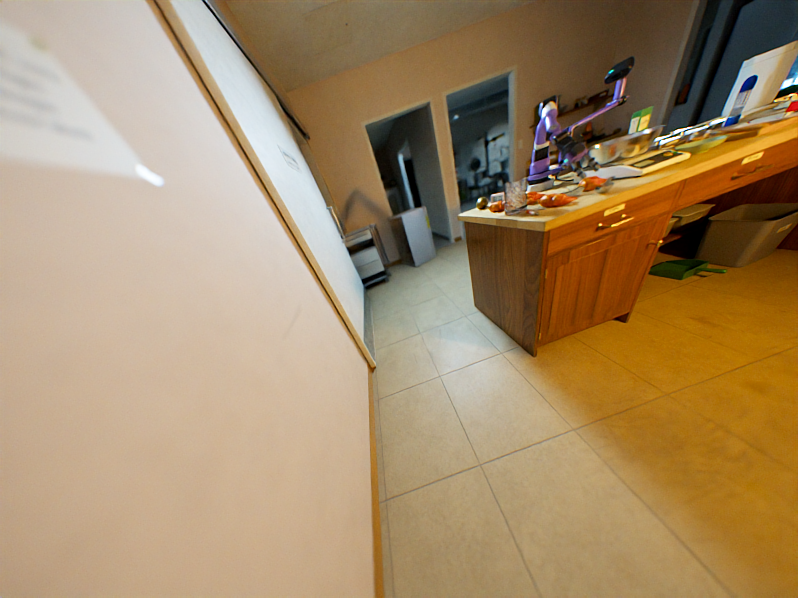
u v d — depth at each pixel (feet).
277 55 5.516
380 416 3.513
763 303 3.076
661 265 4.451
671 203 2.486
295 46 5.450
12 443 0.546
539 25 7.452
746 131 2.530
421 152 10.911
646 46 7.463
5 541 0.496
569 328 3.322
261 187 2.551
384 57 7.122
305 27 5.026
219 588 0.838
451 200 9.911
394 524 2.300
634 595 1.543
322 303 3.145
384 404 3.693
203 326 1.175
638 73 7.877
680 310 3.411
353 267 6.619
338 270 4.384
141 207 1.081
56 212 0.776
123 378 0.789
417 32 6.561
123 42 1.347
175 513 0.794
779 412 2.094
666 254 4.718
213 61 2.210
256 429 1.265
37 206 0.736
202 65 2.027
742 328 2.875
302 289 2.633
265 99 3.679
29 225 0.704
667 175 2.197
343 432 2.317
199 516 0.859
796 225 3.604
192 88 1.901
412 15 5.851
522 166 9.747
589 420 2.539
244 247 1.796
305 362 2.078
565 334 3.381
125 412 0.762
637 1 7.298
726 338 2.832
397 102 7.771
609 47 8.142
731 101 3.909
